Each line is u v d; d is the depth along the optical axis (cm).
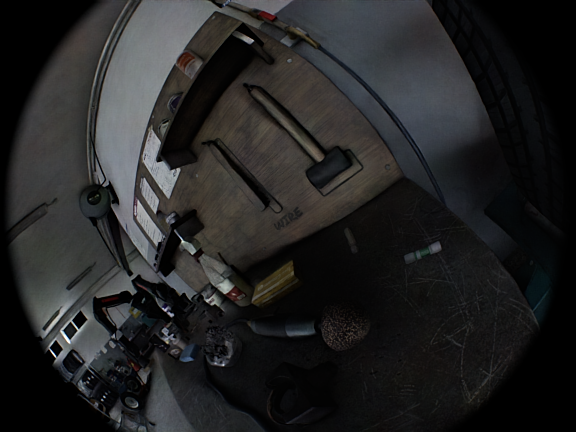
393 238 22.7
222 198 52.3
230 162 41.5
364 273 21.9
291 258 46.4
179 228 52.5
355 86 30.0
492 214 18.9
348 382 8.7
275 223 50.4
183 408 9.0
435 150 29.6
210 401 11.3
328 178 34.3
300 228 48.6
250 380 14.7
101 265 262.9
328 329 12.1
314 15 21.4
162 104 42.2
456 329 5.6
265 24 25.5
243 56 27.8
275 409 7.1
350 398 6.7
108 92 50.1
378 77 26.9
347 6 17.0
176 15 22.4
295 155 39.6
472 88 15.2
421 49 17.5
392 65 23.8
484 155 22.1
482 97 5.5
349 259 27.5
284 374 10.4
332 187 40.5
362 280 21.0
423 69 20.7
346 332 11.2
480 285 6.2
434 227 16.8
